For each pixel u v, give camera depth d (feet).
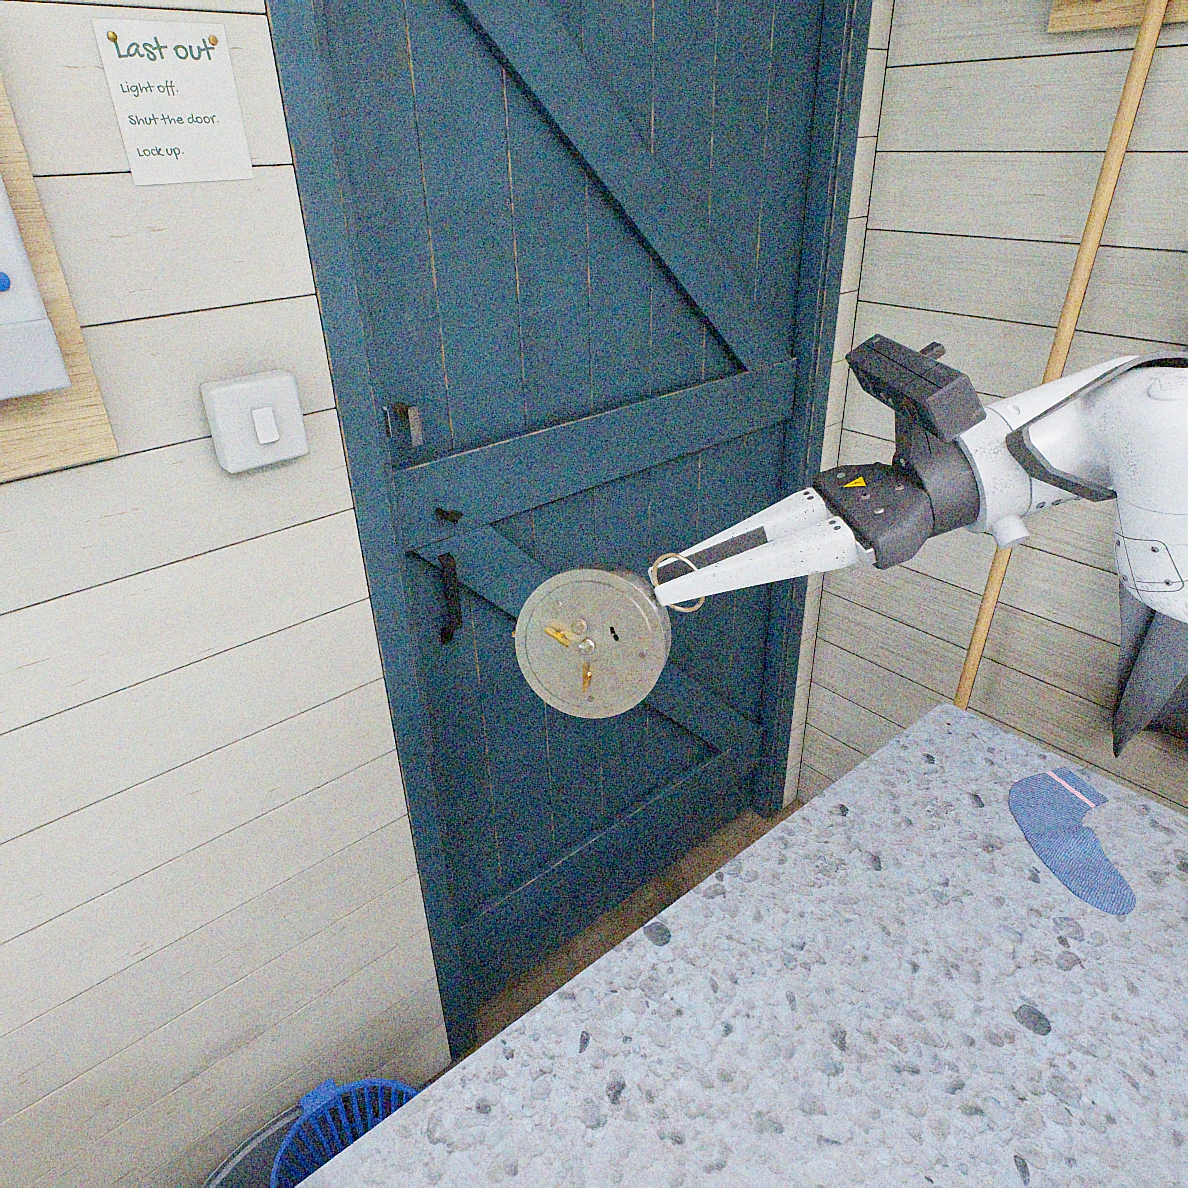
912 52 4.220
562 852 5.156
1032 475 1.629
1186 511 1.459
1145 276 3.796
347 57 2.789
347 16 2.746
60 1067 3.227
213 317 2.646
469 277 3.373
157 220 2.454
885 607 5.483
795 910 2.552
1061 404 1.575
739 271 4.398
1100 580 4.395
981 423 1.678
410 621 3.600
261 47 2.474
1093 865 2.663
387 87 2.907
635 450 4.256
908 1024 2.222
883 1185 1.888
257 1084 3.945
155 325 2.547
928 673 5.403
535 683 1.833
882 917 2.522
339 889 3.853
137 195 2.401
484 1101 2.073
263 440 2.744
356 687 3.515
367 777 3.727
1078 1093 2.055
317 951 3.898
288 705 3.328
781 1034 2.206
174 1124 3.699
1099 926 2.475
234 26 2.411
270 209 2.645
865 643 5.708
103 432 2.501
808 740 6.441
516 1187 1.902
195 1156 3.848
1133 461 1.483
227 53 2.420
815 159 4.412
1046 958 2.386
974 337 4.464
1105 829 2.810
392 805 3.886
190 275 2.562
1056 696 4.796
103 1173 3.538
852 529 1.706
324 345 2.914
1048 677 4.794
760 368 4.688
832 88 4.216
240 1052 3.805
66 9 2.159
